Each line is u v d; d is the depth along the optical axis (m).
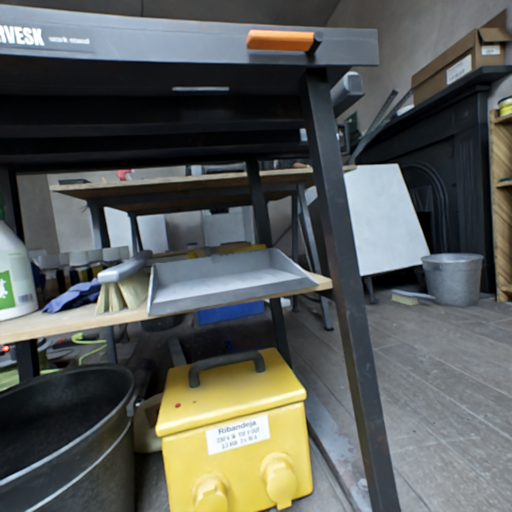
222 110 0.469
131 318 0.372
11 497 0.336
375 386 0.416
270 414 0.498
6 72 0.356
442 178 1.815
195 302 0.378
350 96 0.559
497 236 1.390
